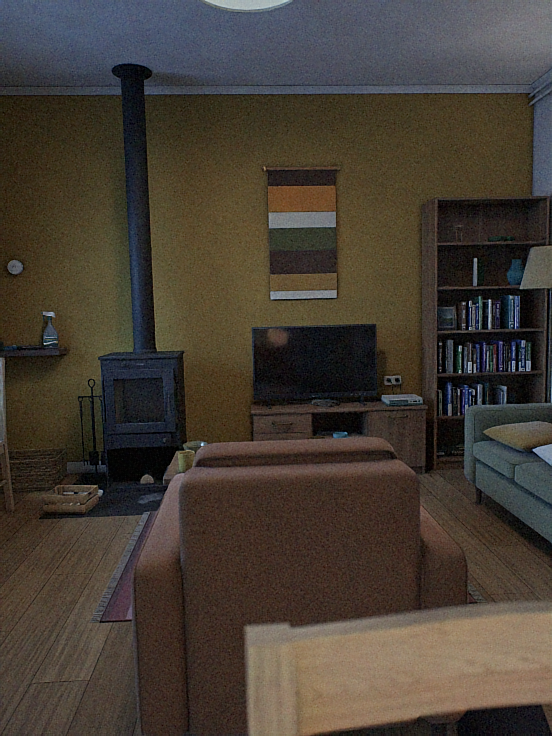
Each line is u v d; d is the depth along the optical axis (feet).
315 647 1.429
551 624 1.523
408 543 4.641
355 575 4.636
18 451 14.099
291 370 13.833
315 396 13.928
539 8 10.501
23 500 12.516
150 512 11.513
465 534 10.068
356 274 14.469
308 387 13.896
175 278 14.234
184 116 13.869
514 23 11.038
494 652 1.522
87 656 6.738
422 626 1.482
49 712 5.802
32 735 5.489
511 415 11.153
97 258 14.085
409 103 14.128
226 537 4.544
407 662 1.483
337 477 4.603
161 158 13.936
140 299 13.063
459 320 13.953
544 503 8.692
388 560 4.639
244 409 14.650
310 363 13.841
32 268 14.024
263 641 1.413
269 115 13.975
